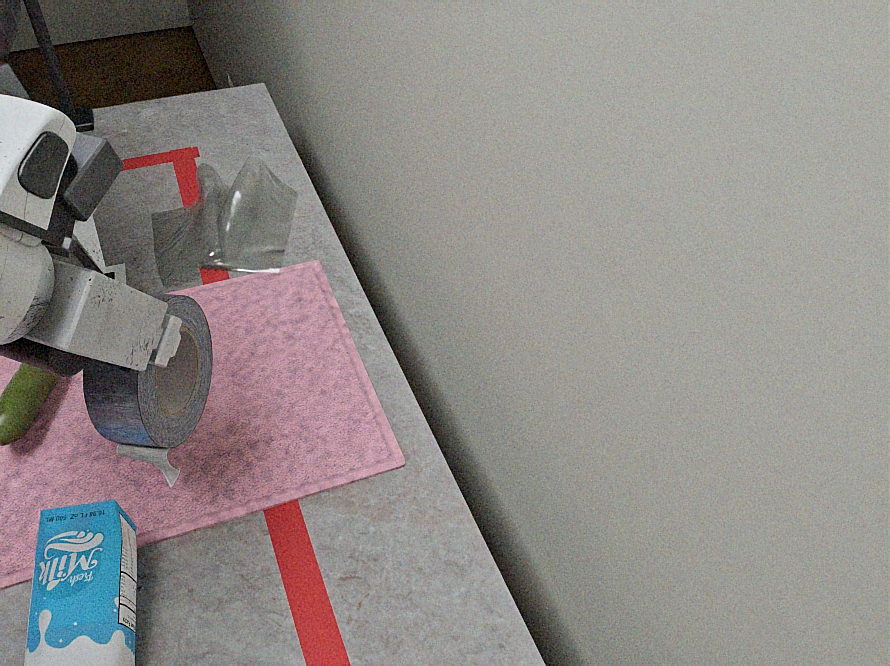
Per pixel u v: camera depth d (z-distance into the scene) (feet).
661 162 1.180
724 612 1.345
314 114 3.674
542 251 1.674
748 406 1.135
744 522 1.219
